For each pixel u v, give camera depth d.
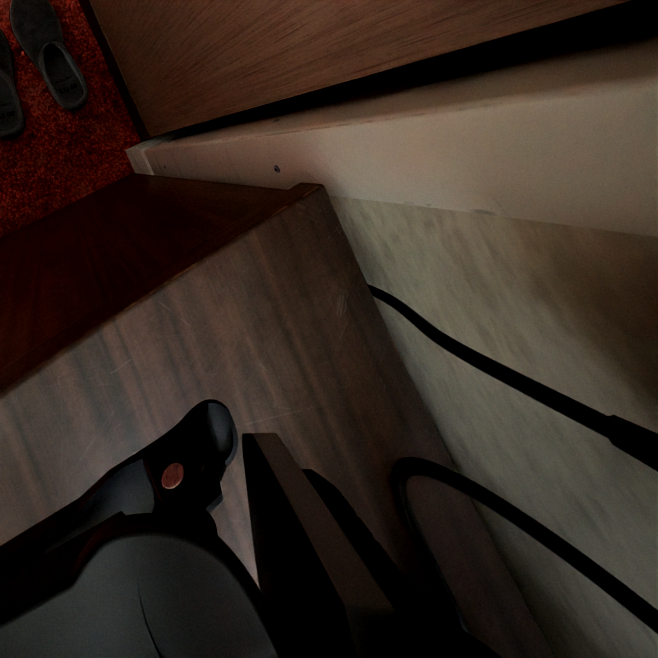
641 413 0.152
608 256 0.135
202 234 0.235
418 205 0.183
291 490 0.055
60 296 0.239
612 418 0.118
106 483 0.068
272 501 0.056
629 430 0.115
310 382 0.197
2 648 0.056
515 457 0.210
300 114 0.288
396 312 0.235
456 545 0.217
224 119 0.580
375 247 0.226
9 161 0.656
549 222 0.141
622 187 0.122
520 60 0.185
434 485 0.217
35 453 0.151
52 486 0.152
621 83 0.114
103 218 0.419
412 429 0.216
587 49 0.161
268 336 0.190
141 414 0.165
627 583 0.195
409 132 0.170
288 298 0.196
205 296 0.180
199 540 0.052
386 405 0.212
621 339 0.145
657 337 0.137
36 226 0.588
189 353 0.175
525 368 0.179
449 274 0.189
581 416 0.122
